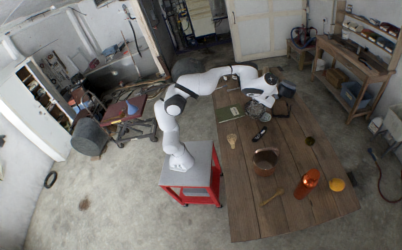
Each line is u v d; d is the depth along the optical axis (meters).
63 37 3.461
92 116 2.103
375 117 1.617
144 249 1.499
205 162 1.298
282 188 0.821
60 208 2.078
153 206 1.835
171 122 0.951
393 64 1.067
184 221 1.638
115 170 2.351
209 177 1.203
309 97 2.332
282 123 1.121
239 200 0.858
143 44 3.699
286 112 1.176
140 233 1.634
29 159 2.345
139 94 3.453
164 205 1.815
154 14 3.289
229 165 1.020
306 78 2.649
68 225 1.845
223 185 1.813
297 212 0.720
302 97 2.372
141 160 2.358
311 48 2.502
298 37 2.591
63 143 2.865
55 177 2.542
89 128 2.364
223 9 3.679
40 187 2.448
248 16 2.740
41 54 2.789
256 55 3.364
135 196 1.978
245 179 0.931
